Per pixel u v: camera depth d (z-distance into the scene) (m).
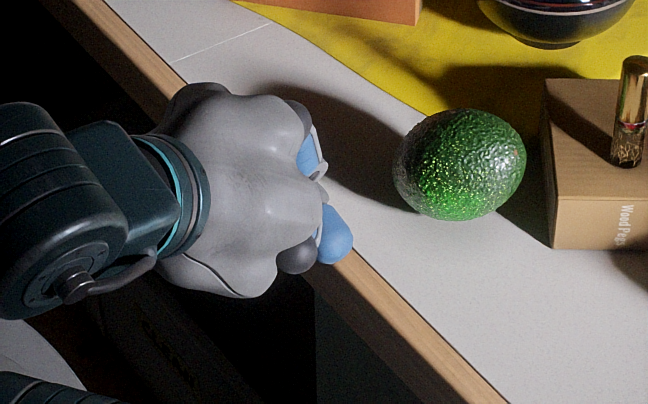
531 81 1.201
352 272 1.062
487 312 1.036
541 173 1.130
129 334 1.998
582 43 1.234
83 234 0.691
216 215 0.799
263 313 2.133
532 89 1.194
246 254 0.821
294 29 1.251
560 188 1.051
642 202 1.044
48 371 1.244
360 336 1.075
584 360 1.005
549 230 1.080
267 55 1.230
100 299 2.043
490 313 1.035
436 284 1.054
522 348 1.013
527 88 1.195
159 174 0.768
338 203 1.111
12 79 2.133
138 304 1.905
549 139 1.092
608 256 1.071
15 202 0.687
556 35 1.181
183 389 1.901
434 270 1.063
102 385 2.053
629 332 1.022
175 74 1.215
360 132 1.164
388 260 1.071
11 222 0.684
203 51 1.235
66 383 1.235
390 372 1.125
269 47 1.237
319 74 1.213
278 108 0.826
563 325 1.027
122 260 0.752
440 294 1.048
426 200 1.056
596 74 1.206
